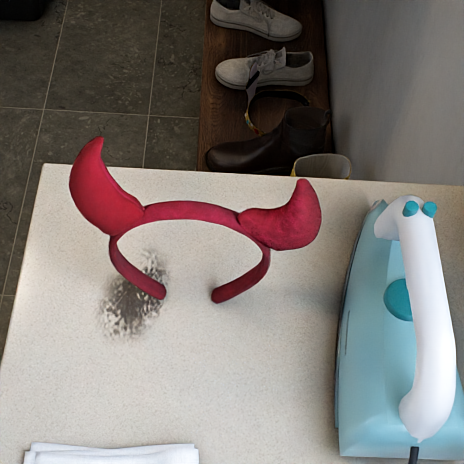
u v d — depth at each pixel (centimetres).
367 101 149.0
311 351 67.8
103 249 72.5
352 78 165.8
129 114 201.7
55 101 202.6
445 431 56.8
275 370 66.5
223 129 184.7
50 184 76.5
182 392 64.8
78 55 213.2
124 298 69.6
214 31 204.8
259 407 64.5
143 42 218.0
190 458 60.0
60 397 63.8
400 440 57.2
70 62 211.4
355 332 63.6
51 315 68.1
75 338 67.0
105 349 66.6
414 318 55.7
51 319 67.9
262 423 63.7
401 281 63.0
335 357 66.9
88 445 61.7
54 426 62.4
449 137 97.5
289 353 67.6
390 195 78.6
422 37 112.4
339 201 77.7
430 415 53.7
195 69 213.0
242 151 173.6
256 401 64.8
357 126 157.6
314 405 64.9
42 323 67.6
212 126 185.1
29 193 184.7
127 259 72.1
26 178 187.2
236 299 70.4
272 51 189.2
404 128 120.0
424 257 57.5
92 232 73.5
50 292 69.5
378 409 57.5
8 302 167.3
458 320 70.6
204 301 70.0
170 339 67.6
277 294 71.0
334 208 77.2
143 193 76.7
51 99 202.9
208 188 77.6
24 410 63.0
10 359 65.5
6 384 64.2
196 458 60.5
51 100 202.7
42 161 190.6
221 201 76.7
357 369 61.1
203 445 62.3
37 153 192.0
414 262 57.7
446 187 79.7
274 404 64.7
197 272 71.7
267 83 193.3
